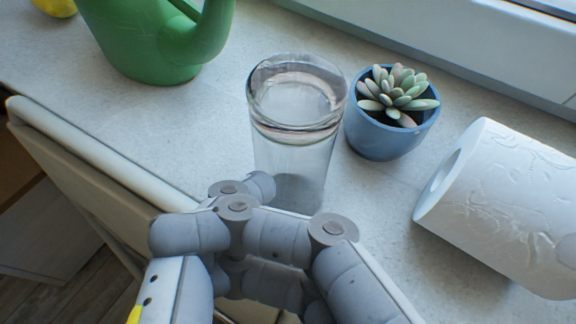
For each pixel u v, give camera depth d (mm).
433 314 234
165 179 284
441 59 363
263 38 390
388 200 281
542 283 196
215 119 321
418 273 249
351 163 300
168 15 278
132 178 272
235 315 471
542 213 182
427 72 370
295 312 107
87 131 308
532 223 184
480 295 242
